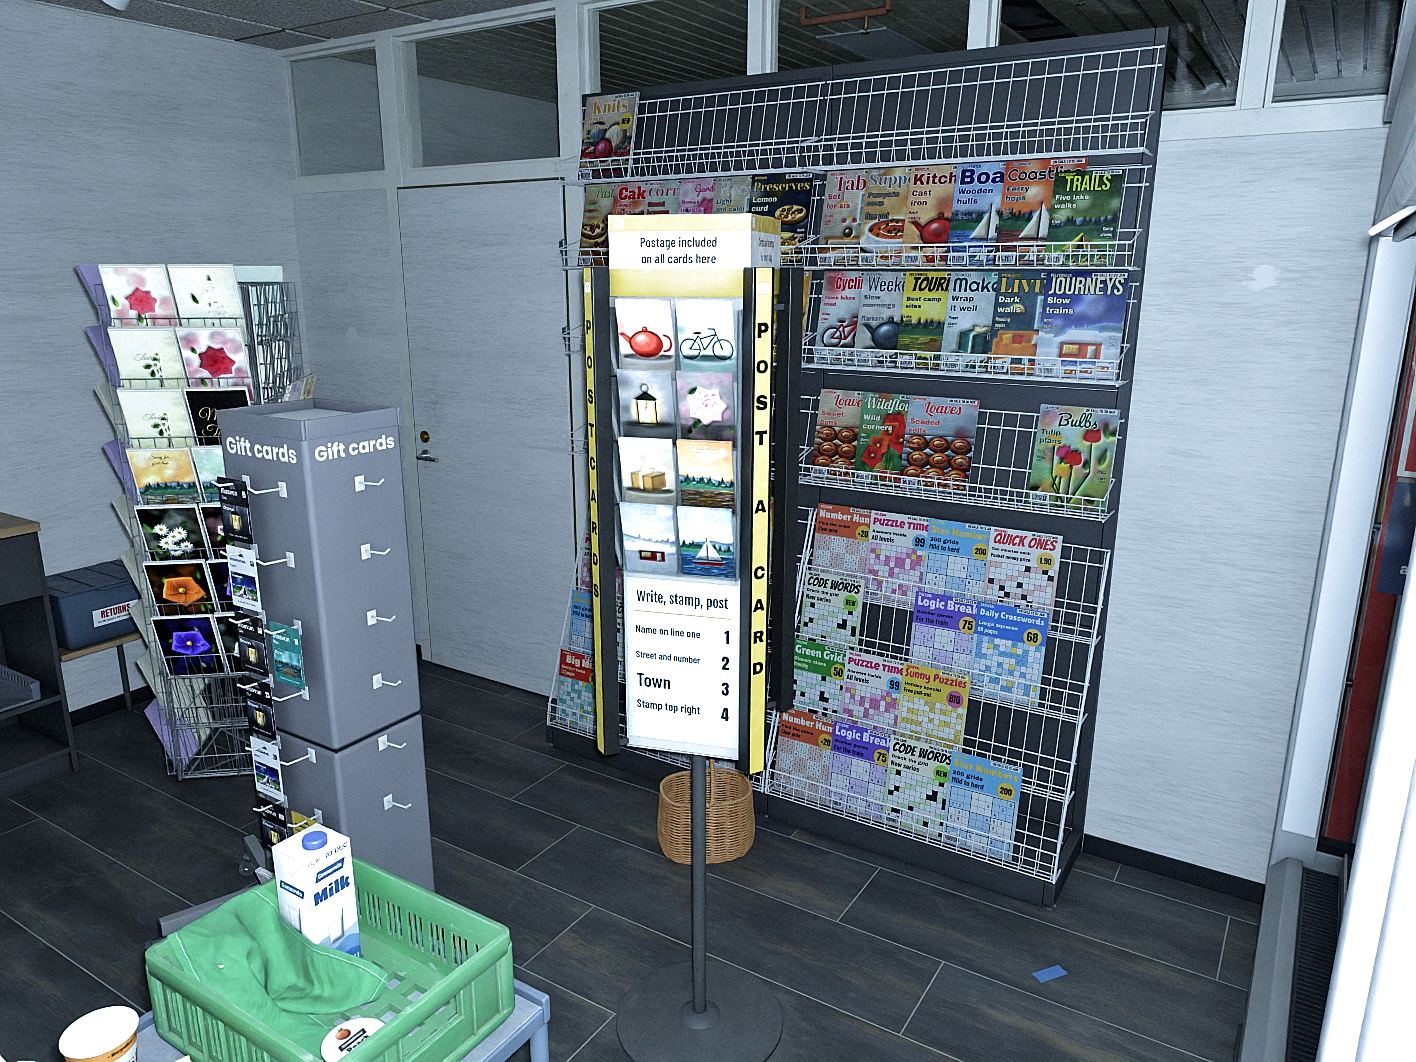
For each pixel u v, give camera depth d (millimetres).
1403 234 1287
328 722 2068
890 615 3203
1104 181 2568
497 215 3749
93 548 3880
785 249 3049
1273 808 2747
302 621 2041
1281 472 2563
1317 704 1861
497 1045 1245
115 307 2142
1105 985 2495
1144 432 2718
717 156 3184
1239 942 2654
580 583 3737
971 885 2899
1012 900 2830
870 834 3041
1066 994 2464
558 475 3863
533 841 3121
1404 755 153
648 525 1925
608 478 1919
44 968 2555
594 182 3370
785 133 3044
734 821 3179
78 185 3659
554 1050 2287
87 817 3257
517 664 4217
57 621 3474
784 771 3223
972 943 2650
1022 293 2737
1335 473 1774
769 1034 2322
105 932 2693
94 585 3535
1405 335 1674
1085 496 2728
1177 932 2694
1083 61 2565
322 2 3469
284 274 4412
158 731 2436
